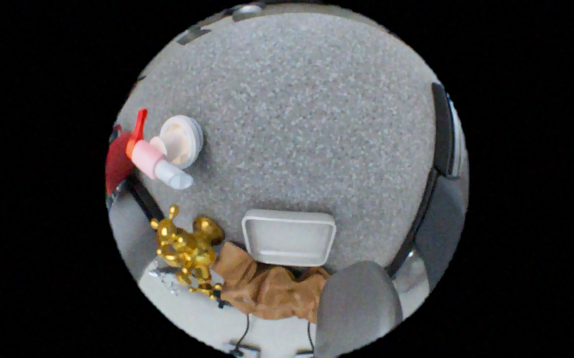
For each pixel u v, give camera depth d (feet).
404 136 0.434
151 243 0.584
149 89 0.390
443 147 0.351
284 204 0.589
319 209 0.588
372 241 0.653
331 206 0.579
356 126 0.446
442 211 0.356
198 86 0.414
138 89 0.368
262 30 0.317
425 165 0.465
